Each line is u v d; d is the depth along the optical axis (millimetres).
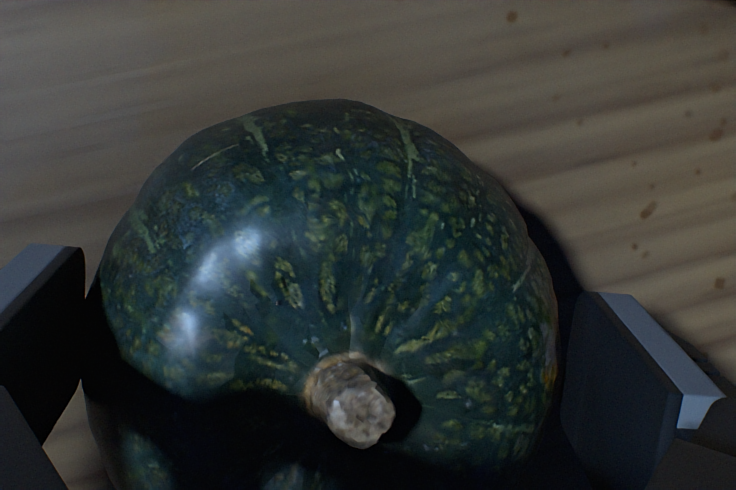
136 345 114
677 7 174
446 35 163
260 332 113
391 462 118
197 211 115
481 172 134
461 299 117
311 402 113
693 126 178
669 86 176
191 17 151
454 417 118
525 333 122
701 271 183
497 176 169
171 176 122
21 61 145
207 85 153
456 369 118
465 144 166
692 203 181
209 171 118
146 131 152
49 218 150
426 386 117
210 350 112
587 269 177
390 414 107
